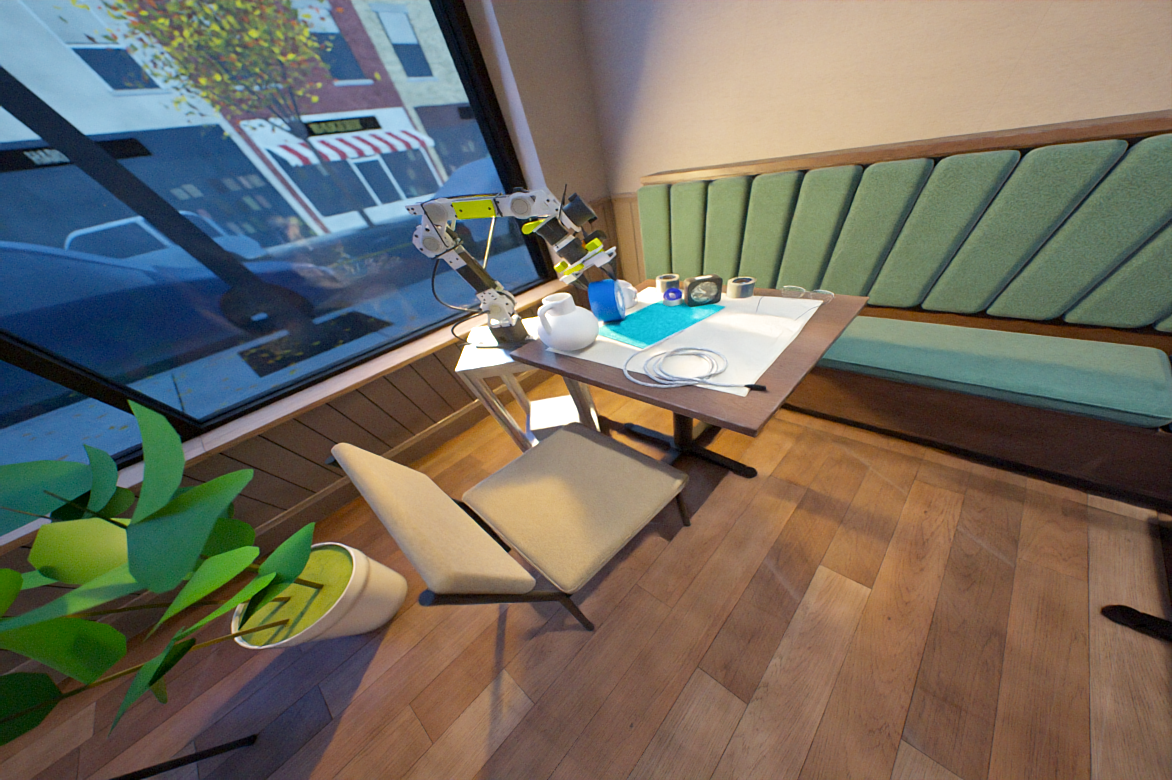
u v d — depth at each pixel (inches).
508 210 28.05
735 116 46.10
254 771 31.49
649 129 53.28
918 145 35.35
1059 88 31.34
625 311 38.42
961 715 27.41
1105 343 36.39
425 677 35.29
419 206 27.84
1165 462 32.69
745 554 40.11
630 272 78.40
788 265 50.32
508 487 33.45
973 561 35.87
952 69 33.77
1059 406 32.60
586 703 31.64
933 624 32.25
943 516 40.01
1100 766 24.43
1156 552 34.00
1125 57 28.61
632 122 53.89
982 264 38.26
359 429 52.85
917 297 44.33
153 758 33.46
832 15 35.34
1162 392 30.30
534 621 37.92
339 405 49.10
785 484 46.71
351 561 36.40
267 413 44.75
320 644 39.55
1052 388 32.64
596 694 32.04
